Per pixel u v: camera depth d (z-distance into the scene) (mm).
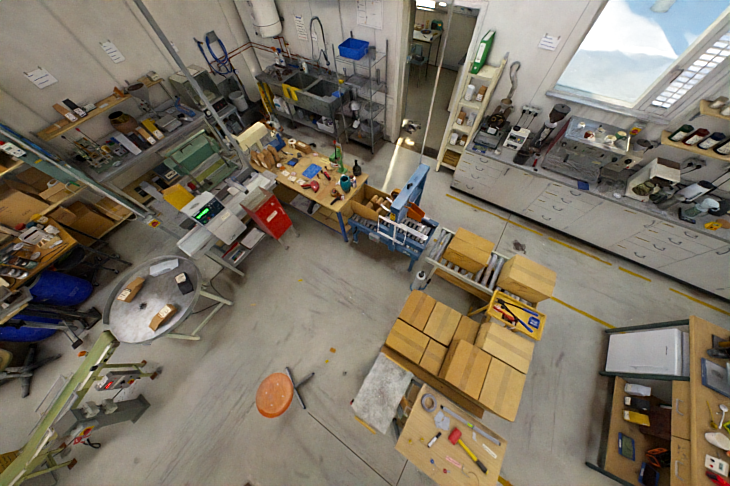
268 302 3042
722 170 2361
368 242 3428
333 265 3267
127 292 2332
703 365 1765
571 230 3173
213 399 2537
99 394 2599
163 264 2478
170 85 3789
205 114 3945
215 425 2424
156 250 3491
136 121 3450
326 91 4222
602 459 2191
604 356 2604
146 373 2593
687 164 2426
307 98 3905
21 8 2472
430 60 5837
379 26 3045
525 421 2349
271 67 4252
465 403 2324
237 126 4439
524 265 2226
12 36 2500
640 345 2289
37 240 2732
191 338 2707
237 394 2552
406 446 1684
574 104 2591
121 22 3074
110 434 2419
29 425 2482
